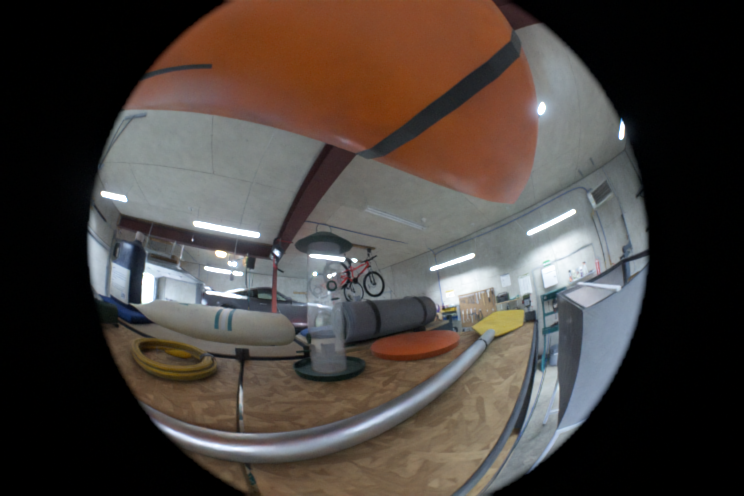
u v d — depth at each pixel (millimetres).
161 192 1229
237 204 2065
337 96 264
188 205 1741
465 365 200
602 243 1056
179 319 249
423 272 4978
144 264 249
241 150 1282
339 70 205
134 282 172
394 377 249
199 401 67
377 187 2166
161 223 1853
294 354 415
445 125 329
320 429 79
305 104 278
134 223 1236
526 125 287
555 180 1769
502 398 95
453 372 180
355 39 144
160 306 217
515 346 220
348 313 595
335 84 235
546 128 956
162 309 217
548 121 855
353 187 2127
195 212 1952
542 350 1816
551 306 1978
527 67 131
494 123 298
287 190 2013
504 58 127
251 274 5927
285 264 5102
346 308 614
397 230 3445
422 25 109
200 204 1822
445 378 168
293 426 97
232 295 3404
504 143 356
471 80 203
